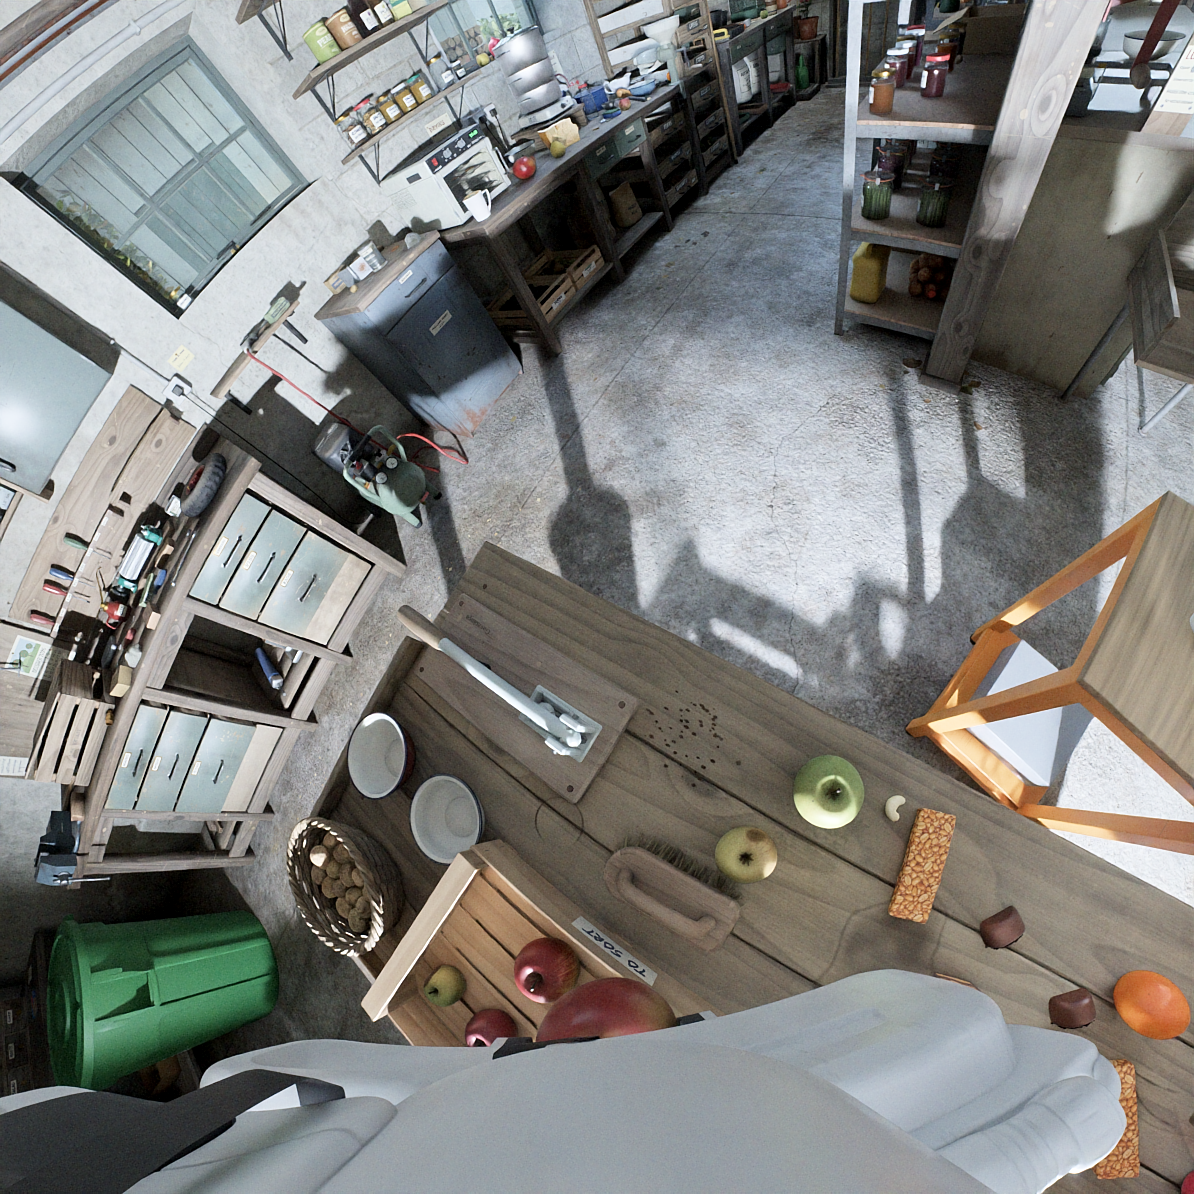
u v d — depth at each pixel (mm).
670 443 1614
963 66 714
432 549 1887
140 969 957
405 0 879
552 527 1677
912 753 987
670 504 1523
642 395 1755
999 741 730
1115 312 740
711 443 1548
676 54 1402
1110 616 364
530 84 1331
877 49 2162
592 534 1598
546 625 603
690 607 1372
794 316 1624
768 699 467
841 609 1191
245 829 1634
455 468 2027
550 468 1790
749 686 480
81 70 491
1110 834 445
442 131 1410
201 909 1776
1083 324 839
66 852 891
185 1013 1007
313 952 1426
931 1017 58
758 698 471
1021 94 433
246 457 1146
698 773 469
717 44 1674
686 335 1801
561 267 2000
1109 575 864
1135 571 353
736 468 1475
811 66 2584
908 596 1122
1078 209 616
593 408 1829
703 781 464
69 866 854
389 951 516
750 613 1294
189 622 1179
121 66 563
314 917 497
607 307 2091
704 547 1421
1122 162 473
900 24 767
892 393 1338
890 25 1938
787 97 2604
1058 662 878
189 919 1333
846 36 2187
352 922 483
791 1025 81
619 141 1556
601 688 523
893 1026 61
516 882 432
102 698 1165
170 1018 951
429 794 550
